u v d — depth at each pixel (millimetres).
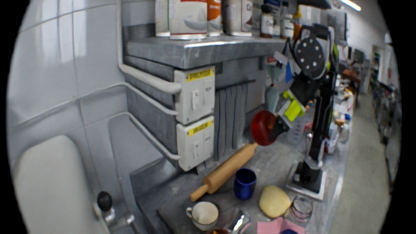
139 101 499
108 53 504
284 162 855
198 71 349
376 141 2629
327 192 649
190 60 314
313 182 677
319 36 339
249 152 827
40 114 363
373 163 2078
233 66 942
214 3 460
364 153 2359
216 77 874
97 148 551
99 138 549
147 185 719
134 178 666
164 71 360
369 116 3757
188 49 304
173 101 365
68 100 431
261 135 422
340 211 1535
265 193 653
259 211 624
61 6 342
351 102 1720
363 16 4854
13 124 294
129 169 664
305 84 361
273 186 673
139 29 541
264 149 955
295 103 326
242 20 527
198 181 800
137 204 694
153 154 730
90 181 551
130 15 518
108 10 460
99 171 572
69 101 433
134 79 497
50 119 404
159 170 746
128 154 647
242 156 794
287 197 623
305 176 691
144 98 441
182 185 777
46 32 331
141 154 689
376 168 1954
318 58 293
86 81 474
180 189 757
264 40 493
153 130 465
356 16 5169
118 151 614
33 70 327
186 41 359
